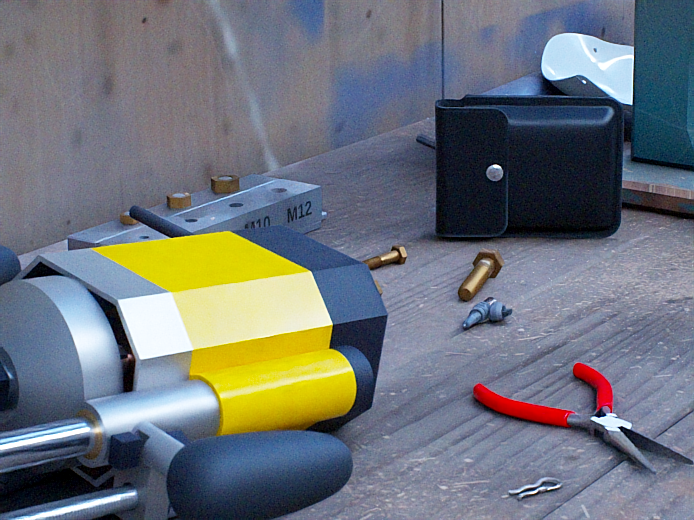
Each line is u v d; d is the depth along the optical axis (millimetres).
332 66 1629
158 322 830
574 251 1282
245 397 835
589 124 1272
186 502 746
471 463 922
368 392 893
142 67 1420
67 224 1382
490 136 1275
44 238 1364
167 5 1431
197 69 1476
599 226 1299
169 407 807
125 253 888
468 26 1807
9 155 1318
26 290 830
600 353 1077
